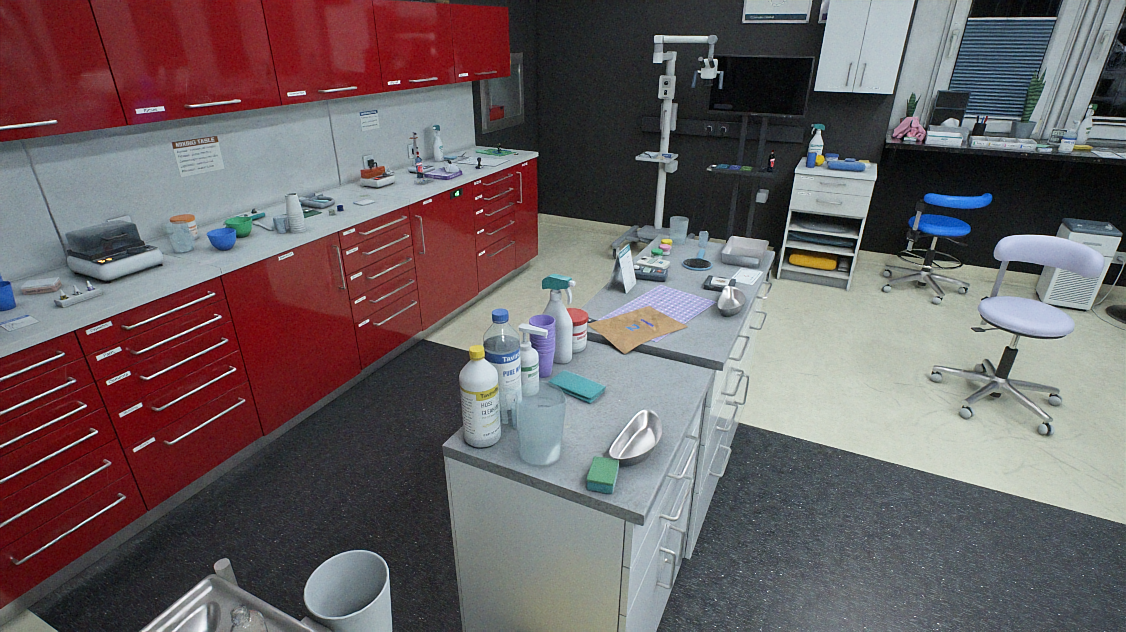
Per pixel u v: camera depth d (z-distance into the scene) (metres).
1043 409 2.931
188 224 2.448
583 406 1.469
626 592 1.254
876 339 3.587
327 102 3.161
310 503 2.343
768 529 2.226
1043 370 3.265
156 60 2.064
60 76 1.828
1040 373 3.237
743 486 2.434
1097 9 3.736
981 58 4.064
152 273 2.150
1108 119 3.899
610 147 5.081
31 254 2.119
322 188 3.244
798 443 2.687
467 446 1.328
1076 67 3.886
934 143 3.896
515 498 1.292
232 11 2.272
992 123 4.171
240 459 2.553
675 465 1.473
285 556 2.108
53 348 1.780
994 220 4.258
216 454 2.361
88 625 1.864
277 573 2.042
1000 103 4.119
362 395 3.030
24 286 1.965
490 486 1.314
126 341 1.966
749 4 4.190
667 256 2.378
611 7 4.624
